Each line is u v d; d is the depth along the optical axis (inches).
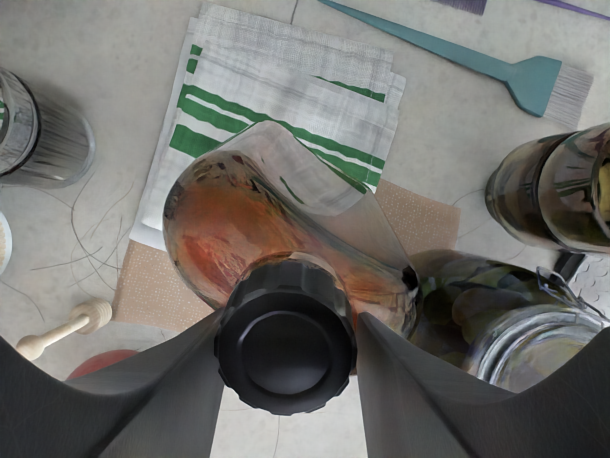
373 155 14.88
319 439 15.20
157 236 14.47
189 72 14.32
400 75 15.18
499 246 15.56
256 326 4.59
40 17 14.41
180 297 14.82
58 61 14.46
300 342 4.57
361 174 14.82
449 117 15.38
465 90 15.40
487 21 15.42
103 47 14.55
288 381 4.67
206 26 14.55
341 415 15.24
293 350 4.57
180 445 3.85
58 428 2.03
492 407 2.28
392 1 15.19
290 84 14.65
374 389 4.75
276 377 4.65
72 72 14.49
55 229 14.52
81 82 14.52
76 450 2.20
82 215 14.57
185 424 3.96
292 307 4.53
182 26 14.71
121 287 14.66
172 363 3.66
